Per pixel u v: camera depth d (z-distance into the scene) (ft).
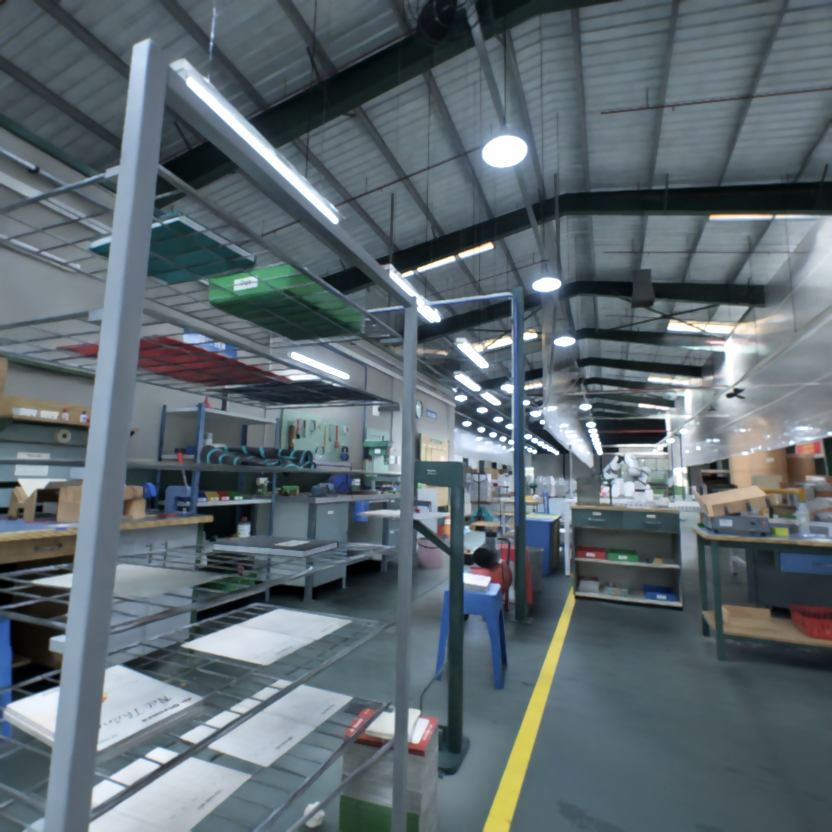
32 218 9.400
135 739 2.167
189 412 11.901
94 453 1.709
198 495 11.739
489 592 8.645
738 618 10.579
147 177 1.886
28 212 9.337
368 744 4.463
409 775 4.308
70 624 1.639
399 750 3.997
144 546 8.255
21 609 8.084
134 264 1.822
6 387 8.907
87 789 1.603
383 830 4.309
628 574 15.467
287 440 16.468
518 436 12.714
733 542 9.931
